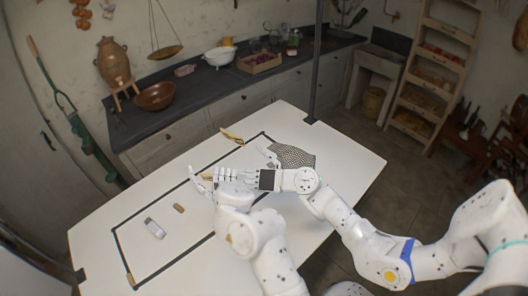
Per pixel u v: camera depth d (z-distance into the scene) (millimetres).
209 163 879
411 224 1358
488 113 1355
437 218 1353
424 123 1983
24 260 503
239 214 348
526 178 1020
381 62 1758
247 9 1543
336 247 1298
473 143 1418
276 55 1409
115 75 914
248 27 1661
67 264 1013
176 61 1393
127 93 1161
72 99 929
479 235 203
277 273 315
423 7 1161
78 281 429
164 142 1089
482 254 205
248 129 1036
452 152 1874
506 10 607
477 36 919
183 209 701
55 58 703
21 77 475
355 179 794
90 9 731
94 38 861
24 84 512
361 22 2036
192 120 1158
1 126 421
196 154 920
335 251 1277
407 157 1859
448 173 1671
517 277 74
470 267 236
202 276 542
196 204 732
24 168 653
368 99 2194
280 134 1002
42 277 583
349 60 2101
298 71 1589
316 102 2066
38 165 757
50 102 796
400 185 1628
